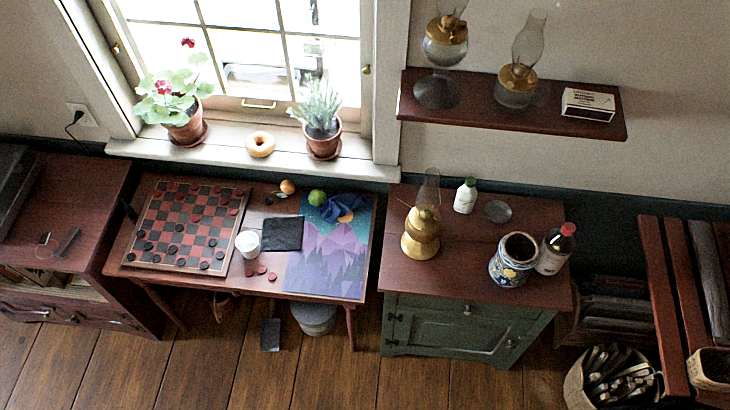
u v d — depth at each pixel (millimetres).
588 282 2238
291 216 1856
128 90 1733
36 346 2312
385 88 1475
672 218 1778
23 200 1779
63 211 1785
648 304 2108
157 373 2261
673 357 1523
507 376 2275
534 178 1783
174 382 2242
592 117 1316
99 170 1878
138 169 2010
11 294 2033
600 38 1274
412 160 1776
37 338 2332
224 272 1723
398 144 1678
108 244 1832
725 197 1747
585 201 1857
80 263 1682
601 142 1590
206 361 2292
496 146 1665
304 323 2177
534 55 1343
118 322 2190
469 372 2283
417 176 1832
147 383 2237
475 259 1687
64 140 1891
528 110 1336
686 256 1701
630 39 1266
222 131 1850
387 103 1525
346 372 2276
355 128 1864
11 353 2293
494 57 1364
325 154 1765
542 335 2375
